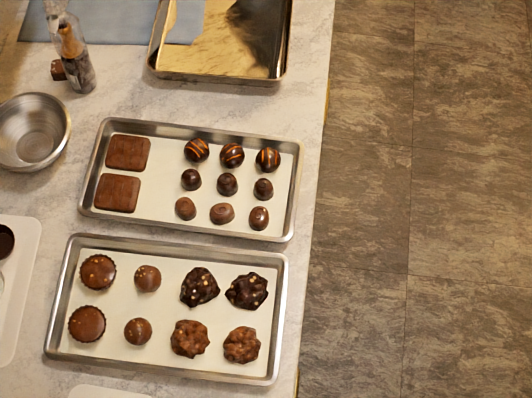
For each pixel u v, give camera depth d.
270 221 0.925
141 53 1.048
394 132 2.046
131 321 0.838
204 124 0.993
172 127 0.964
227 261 0.898
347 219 1.922
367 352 1.761
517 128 2.062
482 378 1.732
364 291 1.832
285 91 1.020
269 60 1.039
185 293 0.863
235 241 0.917
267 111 1.004
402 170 1.991
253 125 0.994
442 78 2.136
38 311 0.870
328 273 1.853
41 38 1.058
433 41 2.199
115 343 0.850
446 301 1.822
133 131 0.979
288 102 1.012
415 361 1.752
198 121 0.996
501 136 2.048
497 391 1.717
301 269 0.901
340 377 1.733
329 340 1.774
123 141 0.966
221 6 1.084
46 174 0.956
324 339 1.775
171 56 1.040
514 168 2.001
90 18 1.076
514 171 1.996
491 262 1.872
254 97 1.015
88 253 0.901
